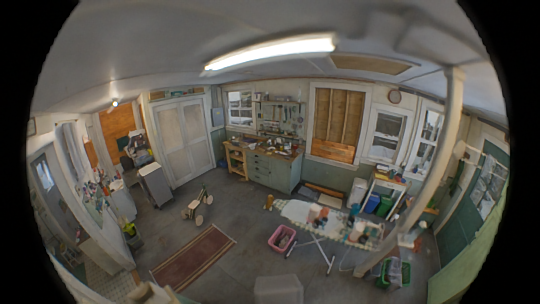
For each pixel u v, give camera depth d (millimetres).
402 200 1676
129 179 2766
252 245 1796
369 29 378
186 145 2997
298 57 1126
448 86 293
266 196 2834
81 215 477
